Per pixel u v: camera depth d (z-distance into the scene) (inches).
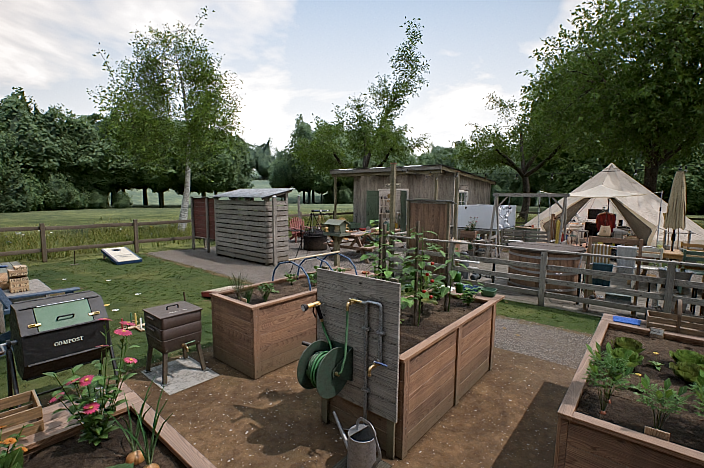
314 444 105.55
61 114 1573.45
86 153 1624.31
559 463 73.61
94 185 1691.36
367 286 98.99
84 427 63.36
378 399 99.73
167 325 136.28
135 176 1787.94
